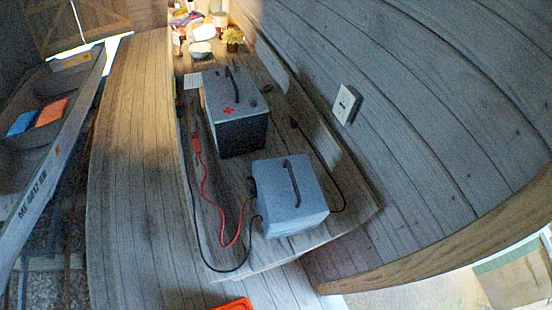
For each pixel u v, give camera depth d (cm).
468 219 32.1
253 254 58.4
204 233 61.3
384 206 59.3
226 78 78.3
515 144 22.0
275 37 109.1
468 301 96.3
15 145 149.8
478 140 29.7
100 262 114.1
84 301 101.3
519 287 65.7
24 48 239.0
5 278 58.5
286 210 53.4
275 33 107.9
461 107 32.5
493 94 25.3
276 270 128.8
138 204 149.9
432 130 40.4
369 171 64.2
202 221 63.8
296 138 88.6
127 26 325.0
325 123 78.4
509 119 22.9
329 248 99.2
